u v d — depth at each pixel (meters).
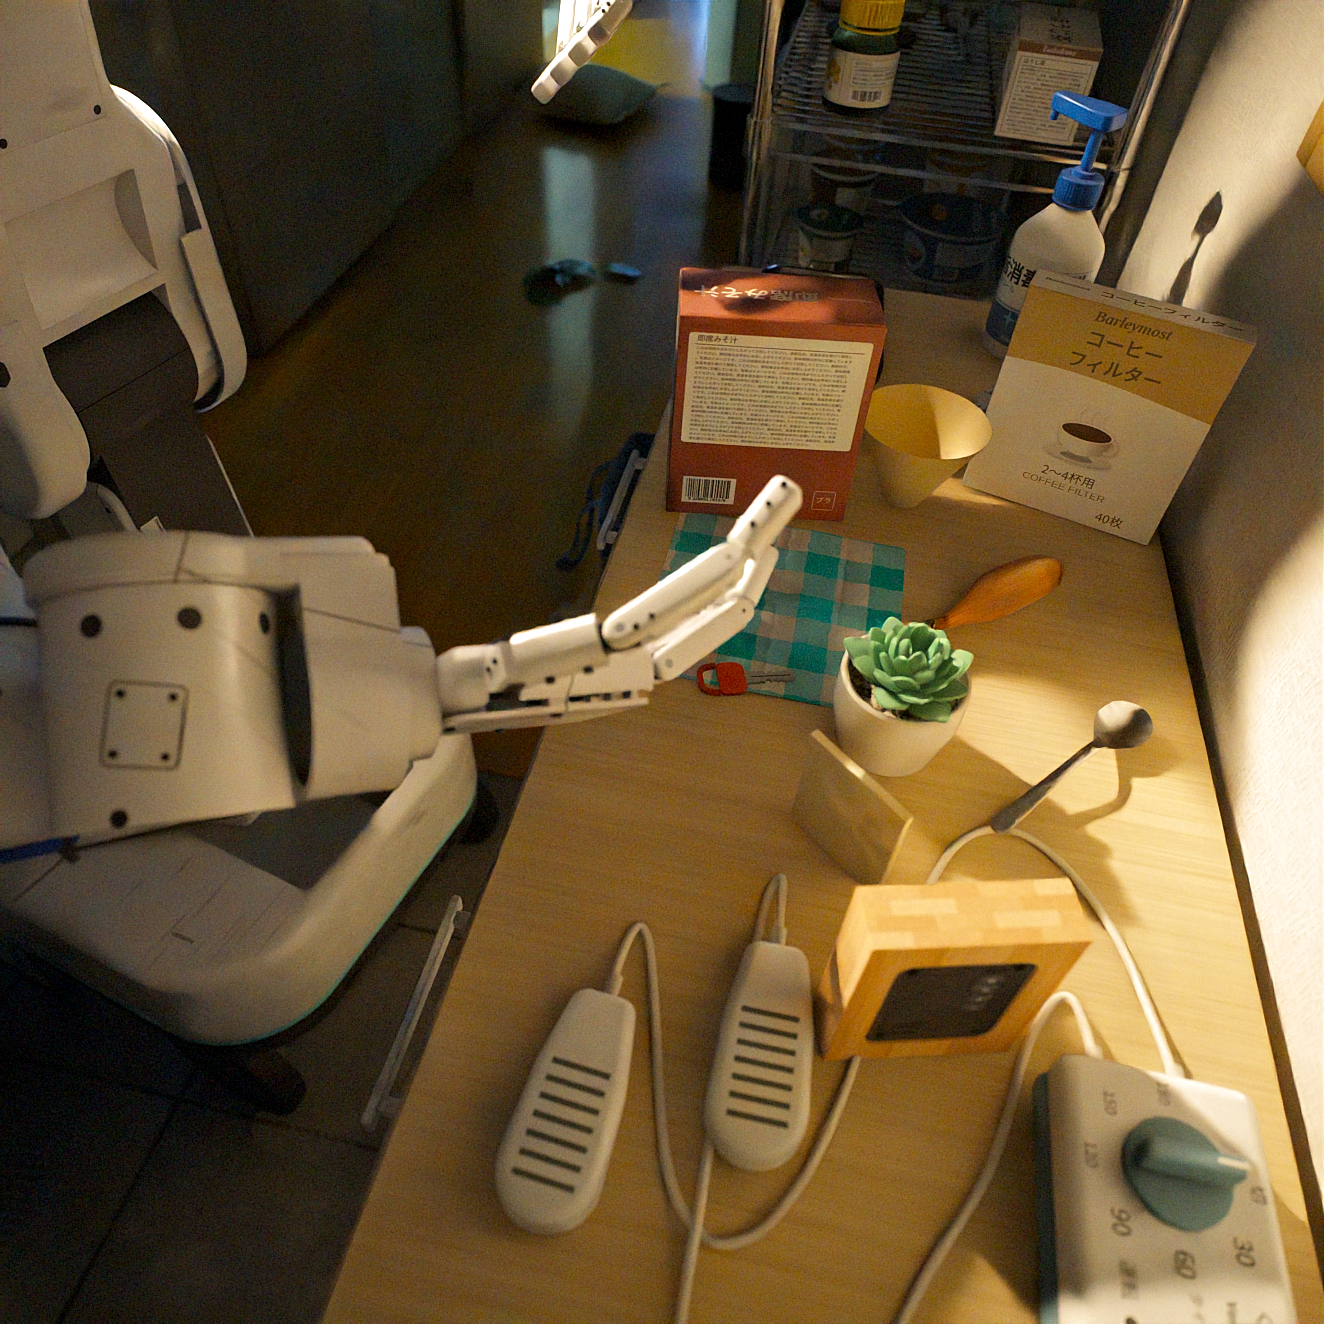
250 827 1.318
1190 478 0.676
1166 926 0.470
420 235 3.047
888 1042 0.408
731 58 3.889
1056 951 0.355
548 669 0.341
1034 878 0.484
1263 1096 0.417
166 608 0.317
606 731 0.532
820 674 0.568
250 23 2.201
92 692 0.310
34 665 0.359
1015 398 0.645
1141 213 0.910
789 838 0.492
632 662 0.392
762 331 0.568
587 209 3.247
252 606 0.339
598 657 0.341
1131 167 0.877
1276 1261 0.337
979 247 1.287
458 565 2.023
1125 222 0.957
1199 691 0.599
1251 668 0.540
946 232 1.272
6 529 1.853
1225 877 0.491
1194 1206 0.340
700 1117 0.398
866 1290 0.360
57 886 1.070
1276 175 0.631
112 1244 1.171
